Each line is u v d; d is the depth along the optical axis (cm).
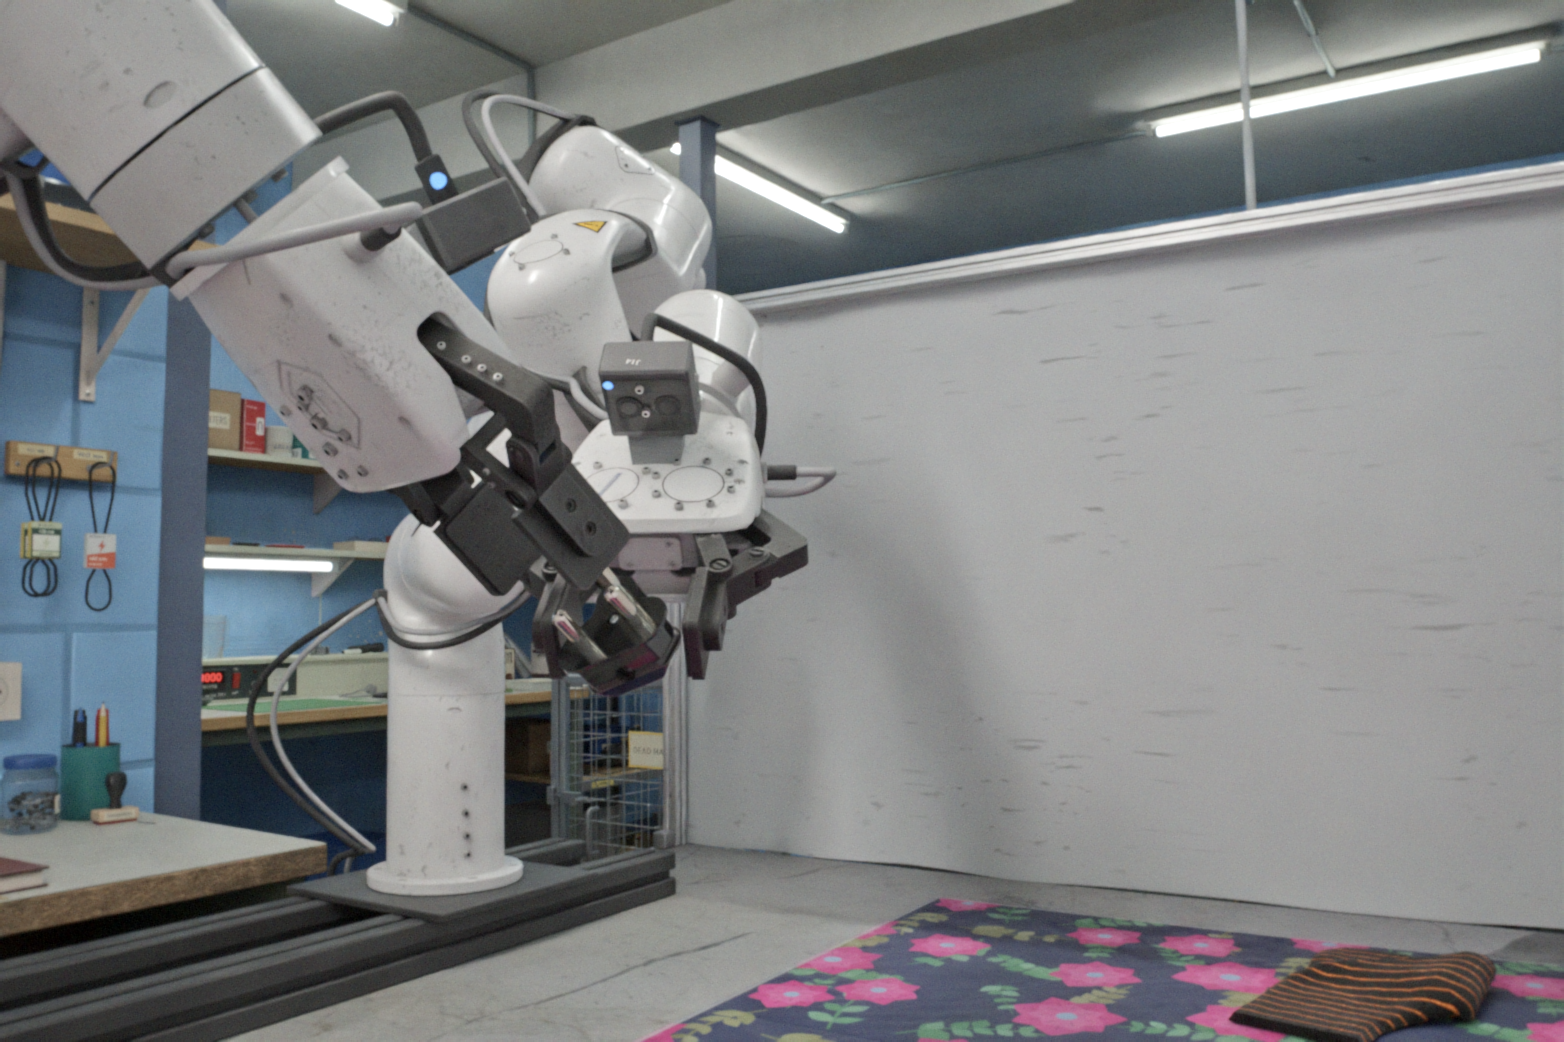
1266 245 114.0
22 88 37.0
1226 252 115.7
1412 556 105.3
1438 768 102.9
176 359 184.3
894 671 131.2
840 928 103.5
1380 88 382.7
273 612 437.8
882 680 131.7
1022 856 121.1
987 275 126.0
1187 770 114.7
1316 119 428.4
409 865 97.9
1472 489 103.1
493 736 101.3
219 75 38.7
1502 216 103.2
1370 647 106.6
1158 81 397.8
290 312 40.2
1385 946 94.8
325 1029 78.3
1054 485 122.2
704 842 141.3
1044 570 122.1
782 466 63.1
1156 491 117.7
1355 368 109.0
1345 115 424.6
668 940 100.1
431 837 97.7
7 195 140.1
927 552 129.9
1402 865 103.8
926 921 105.2
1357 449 108.4
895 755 130.7
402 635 100.4
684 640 51.1
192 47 38.2
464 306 42.4
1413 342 106.4
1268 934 99.0
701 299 73.3
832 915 108.0
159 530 180.0
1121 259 120.6
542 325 70.0
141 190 38.4
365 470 45.6
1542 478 101.0
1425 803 103.2
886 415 133.0
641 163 94.1
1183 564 116.1
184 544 184.0
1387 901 104.2
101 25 36.6
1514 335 102.4
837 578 135.1
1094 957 93.5
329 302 39.5
